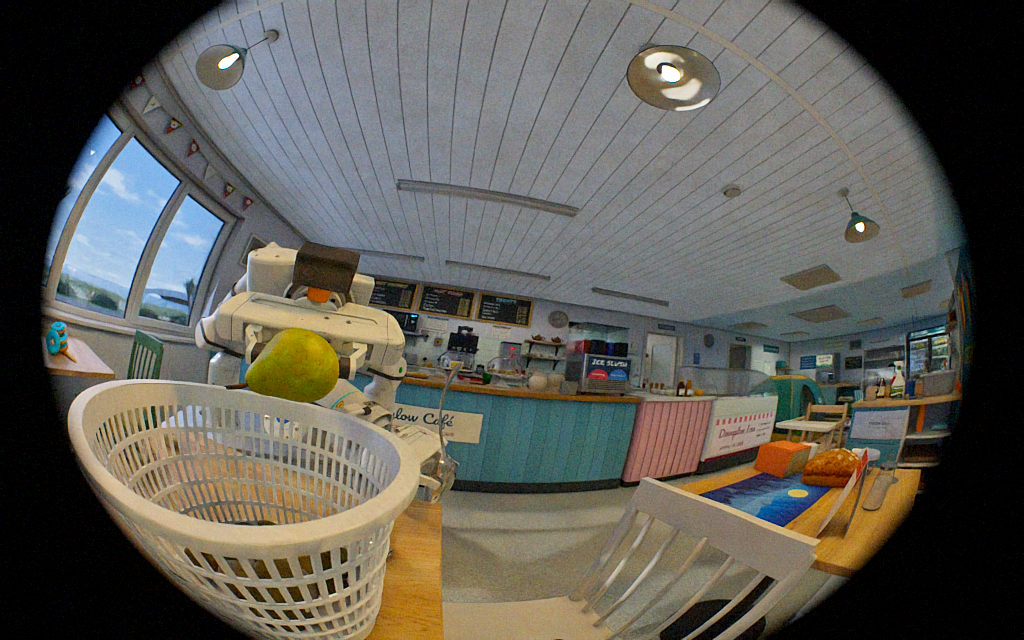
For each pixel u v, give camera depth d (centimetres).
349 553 8.6
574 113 97.6
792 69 28.6
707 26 30.2
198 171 91.6
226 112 69.2
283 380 15.7
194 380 125.9
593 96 85.1
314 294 26.6
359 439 24.8
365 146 127.5
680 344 487.5
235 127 84.9
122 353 56.0
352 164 144.5
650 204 159.9
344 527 7.7
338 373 20.1
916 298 106.4
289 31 33.4
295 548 5.2
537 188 164.4
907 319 170.4
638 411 200.7
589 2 35.4
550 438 183.5
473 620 23.4
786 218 126.1
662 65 49.4
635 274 288.4
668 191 142.3
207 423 53.4
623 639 23.2
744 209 135.3
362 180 163.7
